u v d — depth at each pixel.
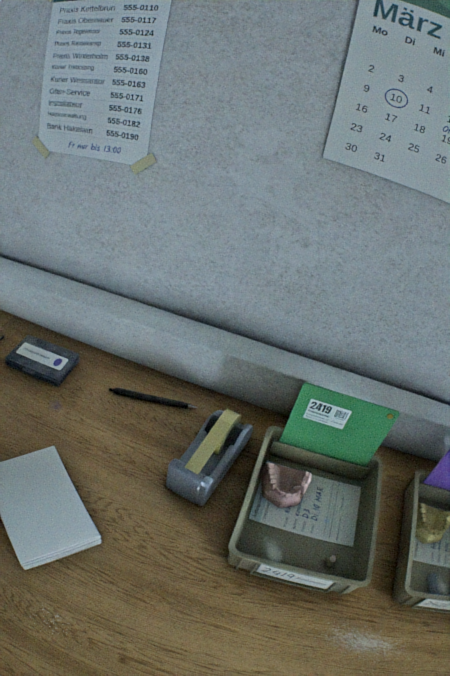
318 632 0.410
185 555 0.479
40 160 0.653
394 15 0.381
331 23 0.418
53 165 0.652
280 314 0.683
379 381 0.693
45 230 0.732
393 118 0.463
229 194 0.598
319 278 0.628
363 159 0.508
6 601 0.373
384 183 0.520
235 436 0.578
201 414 0.670
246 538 0.507
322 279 0.627
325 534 0.523
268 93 0.499
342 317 0.651
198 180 0.600
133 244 0.694
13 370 0.665
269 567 0.446
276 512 0.543
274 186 0.572
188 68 0.506
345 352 0.683
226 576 0.463
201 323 0.710
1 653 0.317
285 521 0.534
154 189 0.628
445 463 0.540
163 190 0.624
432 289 0.577
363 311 0.634
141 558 0.464
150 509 0.523
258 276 0.658
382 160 0.500
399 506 0.576
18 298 0.743
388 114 0.462
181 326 0.695
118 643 0.369
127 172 0.624
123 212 0.665
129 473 0.561
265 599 0.443
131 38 0.496
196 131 0.558
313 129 0.510
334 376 0.660
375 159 0.502
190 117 0.548
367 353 0.671
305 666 0.372
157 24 0.475
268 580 0.465
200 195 0.612
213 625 0.408
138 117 0.566
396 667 0.366
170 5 0.454
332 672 0.365
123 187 0.640
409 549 0.465
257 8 0.431
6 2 0.486
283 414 0.697
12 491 0.471
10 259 0.800
